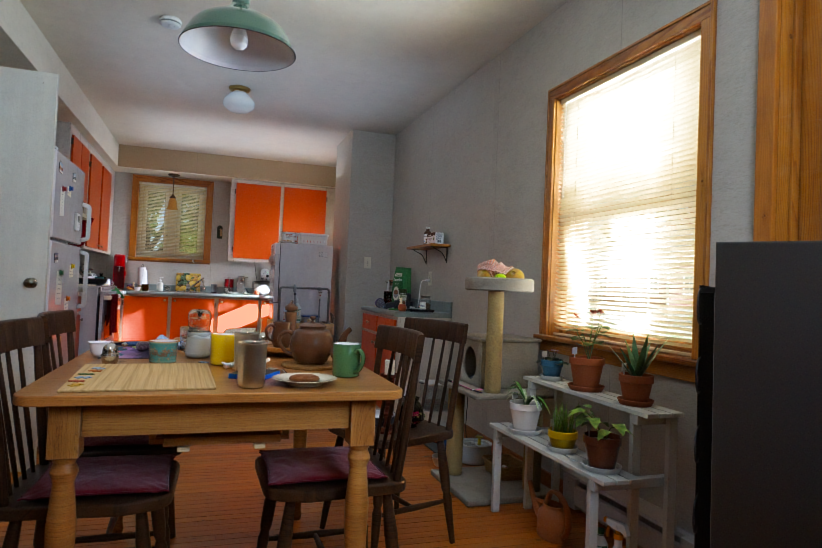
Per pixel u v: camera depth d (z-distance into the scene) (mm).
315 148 6848
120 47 4062
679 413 2088
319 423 1553
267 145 6801
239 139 6570
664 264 2420
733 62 2102
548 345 3129
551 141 3197
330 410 1562
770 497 1300
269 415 1513
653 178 2493
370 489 1700
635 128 2634
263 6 3365
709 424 1595
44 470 1708
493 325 2905
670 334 2382
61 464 1357
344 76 4440
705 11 2216
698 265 2187
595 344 2701
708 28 2198
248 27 1847
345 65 4216
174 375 1600
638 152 2615
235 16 1851
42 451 1757
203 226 7776
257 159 7566
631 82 2666
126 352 2053
